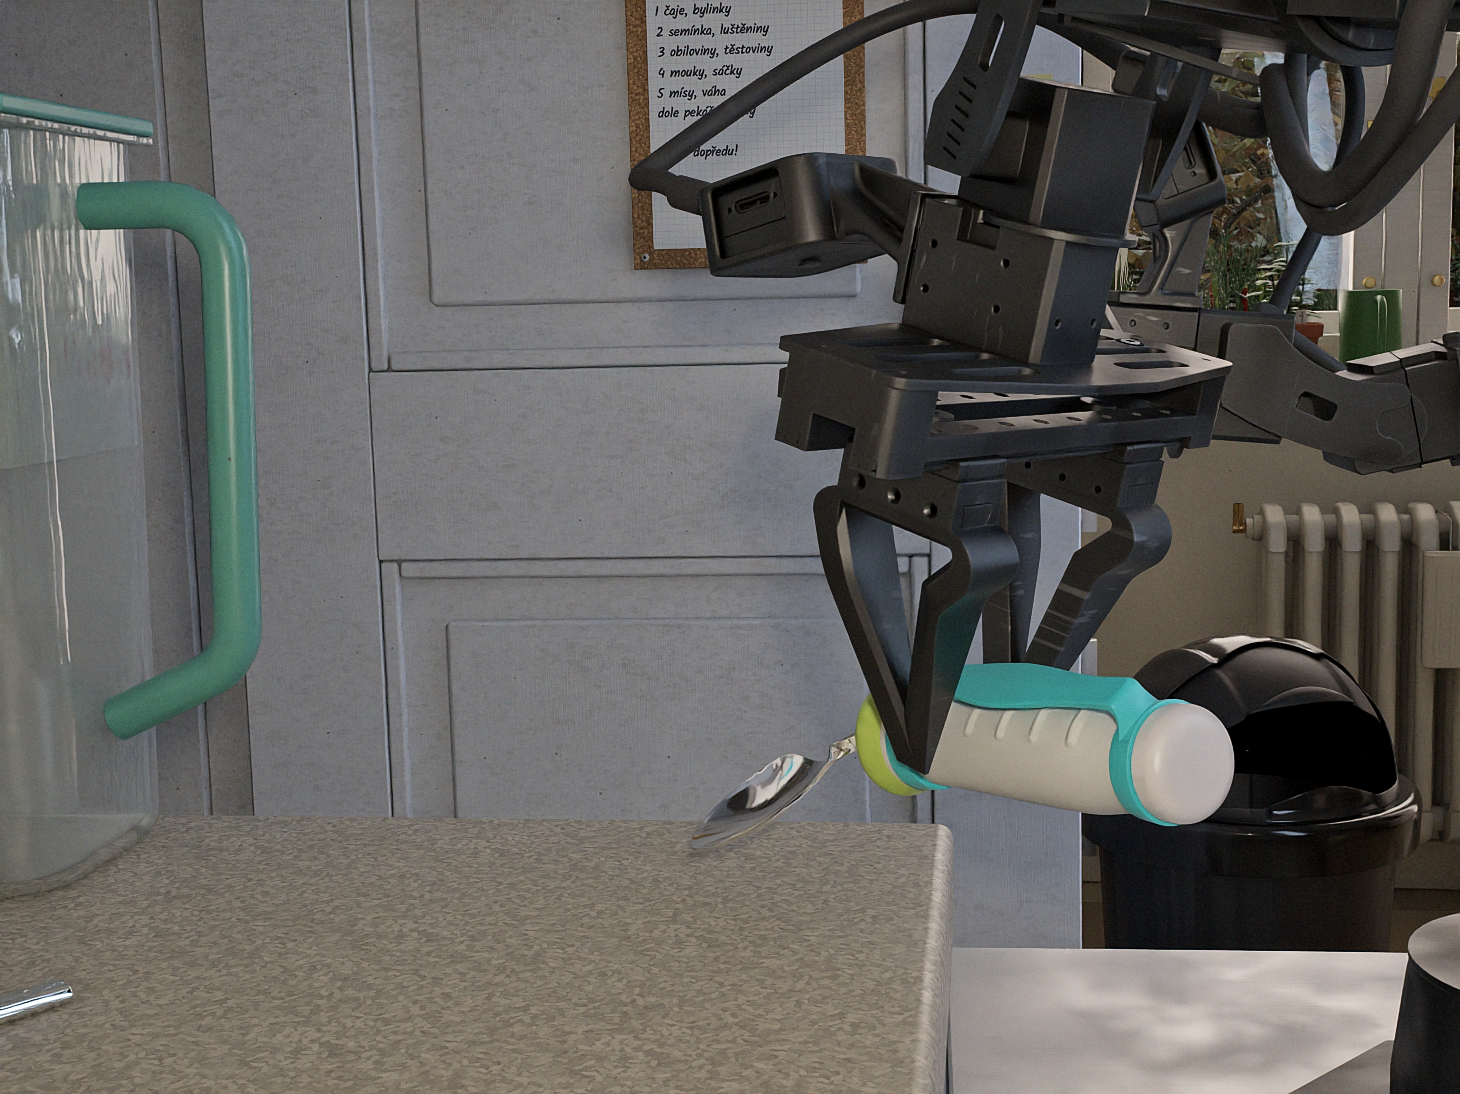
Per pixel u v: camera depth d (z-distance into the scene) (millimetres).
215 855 663
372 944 568
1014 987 930
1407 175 344
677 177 580
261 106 1482
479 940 569
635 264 1468
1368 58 385
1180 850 2137
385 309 1500
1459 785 3174
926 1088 461
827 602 1505
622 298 1483
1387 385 669
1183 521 3362
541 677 1530
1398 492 3307
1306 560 3161
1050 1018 890
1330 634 3288
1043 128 474
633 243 1466
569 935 571
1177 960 961
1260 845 2102
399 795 1551
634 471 1494
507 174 1477
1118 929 2269
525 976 538
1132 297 681
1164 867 2182
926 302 506
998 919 1515
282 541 1529
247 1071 478
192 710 1595
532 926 580
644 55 1446
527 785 1544
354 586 1529
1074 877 1504
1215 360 543
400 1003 520
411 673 1547
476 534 1513
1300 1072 825
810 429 458
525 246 1483
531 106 1468
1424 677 3157
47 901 618
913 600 1490
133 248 1545
